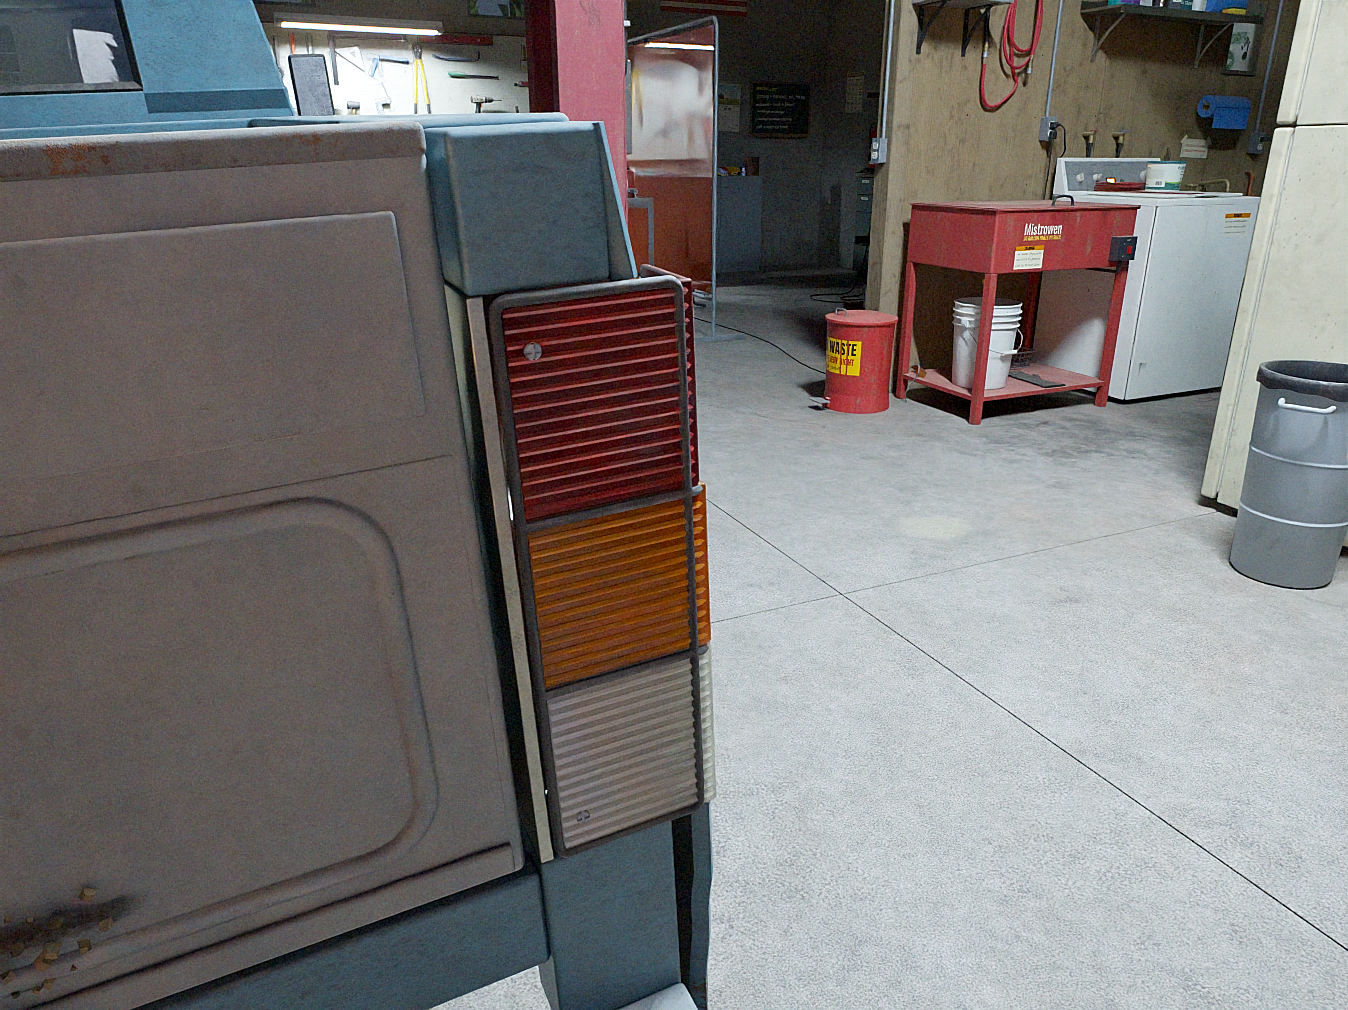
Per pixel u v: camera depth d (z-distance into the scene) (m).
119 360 0.368
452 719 0.493
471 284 0.418
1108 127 4.621
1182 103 4.777
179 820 0.448
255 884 0.477
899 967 1.326
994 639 2.229
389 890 0.509
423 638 0.470
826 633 2.254
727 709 1.943
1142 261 4.110
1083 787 1.706
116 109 1.798
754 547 2.749
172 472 0.395
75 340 0.359
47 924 0.433
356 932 0.524
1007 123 4.359
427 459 0.439
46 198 0.345
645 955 0.614
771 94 9.303
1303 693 2.008
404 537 0.447
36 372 0.358
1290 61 2.618
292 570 0.430
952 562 2.651
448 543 0.458
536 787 0.529
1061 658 2.145
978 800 1.671
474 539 0.465
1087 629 2.277
